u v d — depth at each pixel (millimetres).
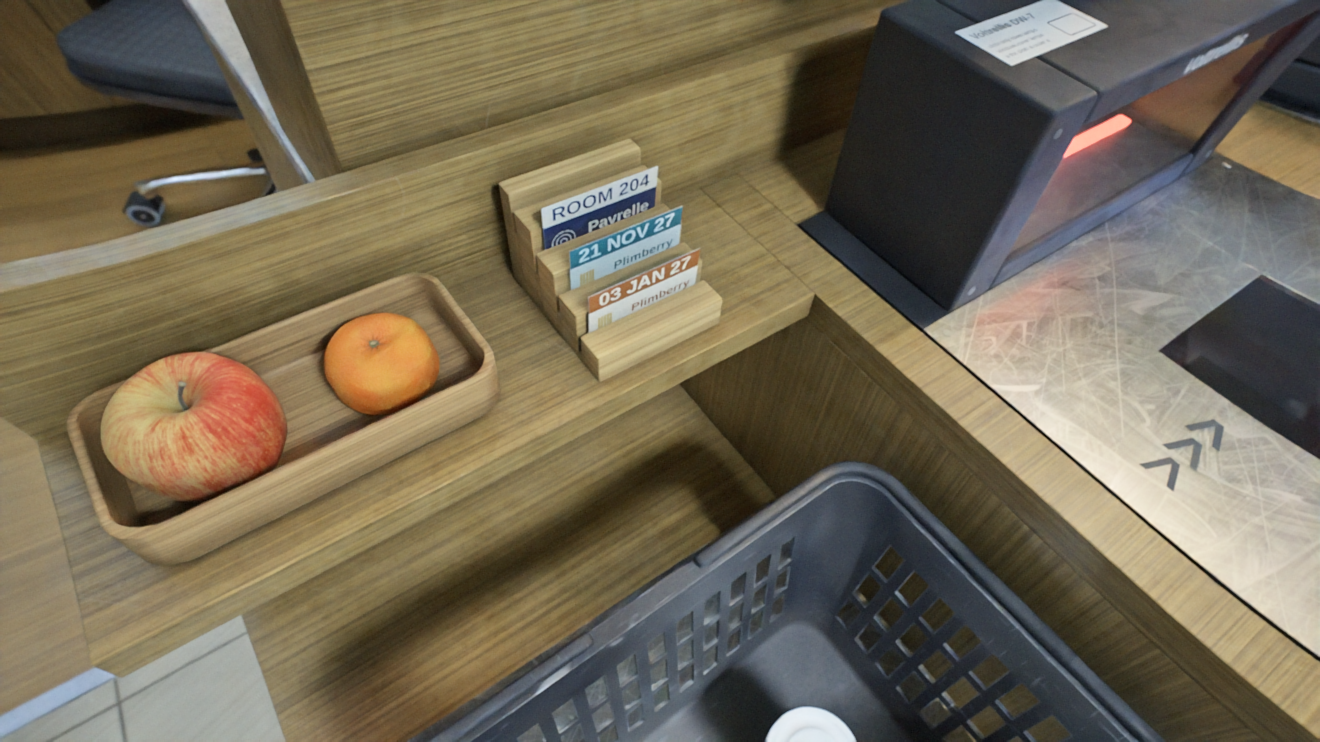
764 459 738
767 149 639
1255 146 717
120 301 395
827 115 658
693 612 507
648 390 494
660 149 559
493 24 438
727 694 622
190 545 374
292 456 423
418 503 422
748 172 635
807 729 525
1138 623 431
